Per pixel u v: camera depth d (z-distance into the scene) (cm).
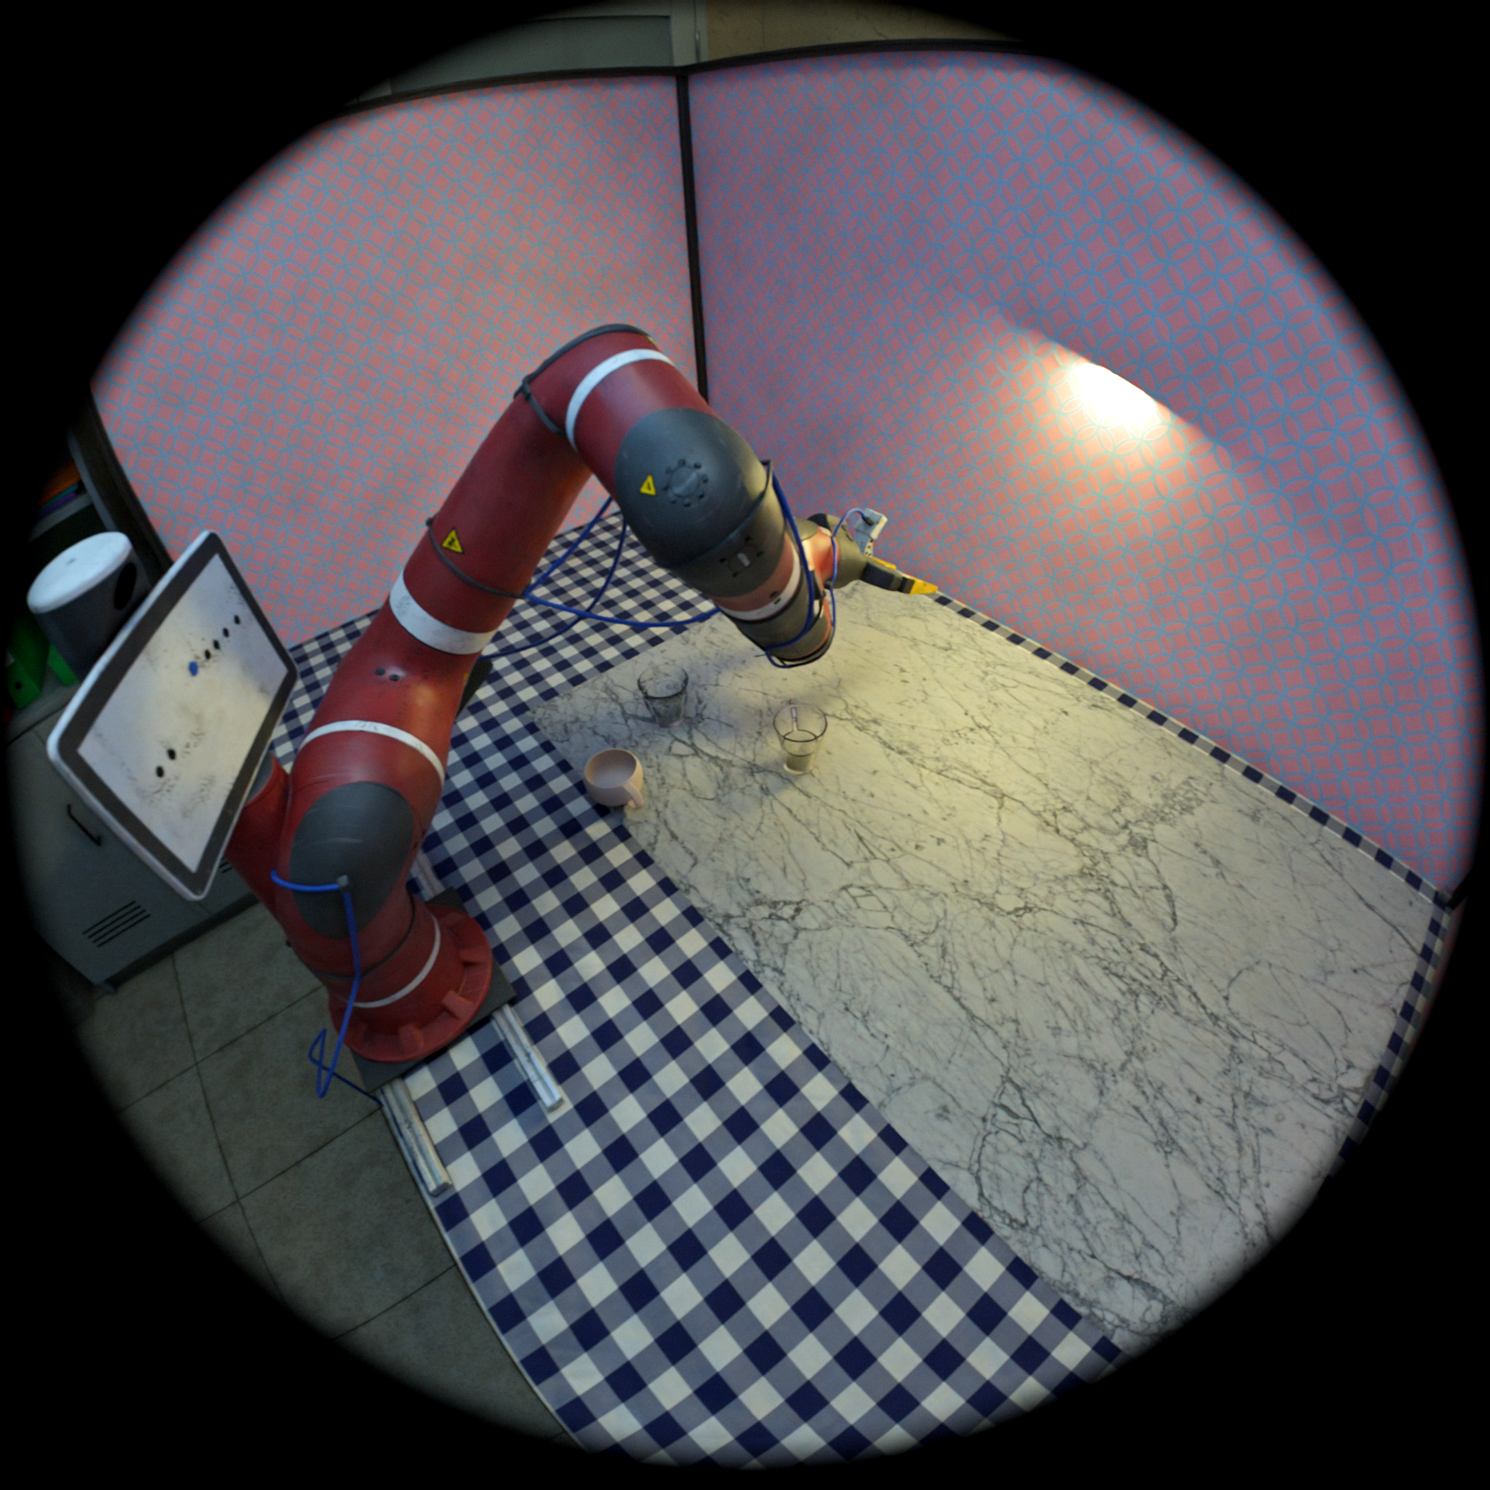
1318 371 68.1
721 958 81.8
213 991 156.9
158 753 38.9
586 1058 73.4
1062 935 81.9
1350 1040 68.0
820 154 106.0
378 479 127.6
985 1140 65.4
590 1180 64.1
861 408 130.4
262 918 173.2
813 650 78.2
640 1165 65.2
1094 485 100.8
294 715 117.6
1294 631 86.3
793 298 128.9
